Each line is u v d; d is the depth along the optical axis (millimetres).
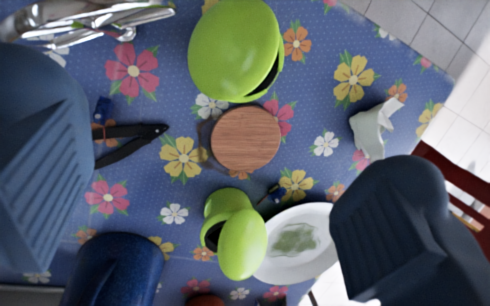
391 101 331
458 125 1402
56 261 352
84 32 201
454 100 1307
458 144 1478
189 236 380
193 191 343
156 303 443
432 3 1028
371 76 316
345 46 290
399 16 1027
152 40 247
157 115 283
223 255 255
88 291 232
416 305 63
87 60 242
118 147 291
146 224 353
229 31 167
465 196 1760
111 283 285
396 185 77
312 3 261
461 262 61
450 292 56
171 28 245
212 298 442
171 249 386
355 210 89
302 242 433
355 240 84
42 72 51
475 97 1330
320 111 325
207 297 441
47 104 52
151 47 249
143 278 318
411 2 1008
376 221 77
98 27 165
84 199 314
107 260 305
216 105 292
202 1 240
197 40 183
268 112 299
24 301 345
